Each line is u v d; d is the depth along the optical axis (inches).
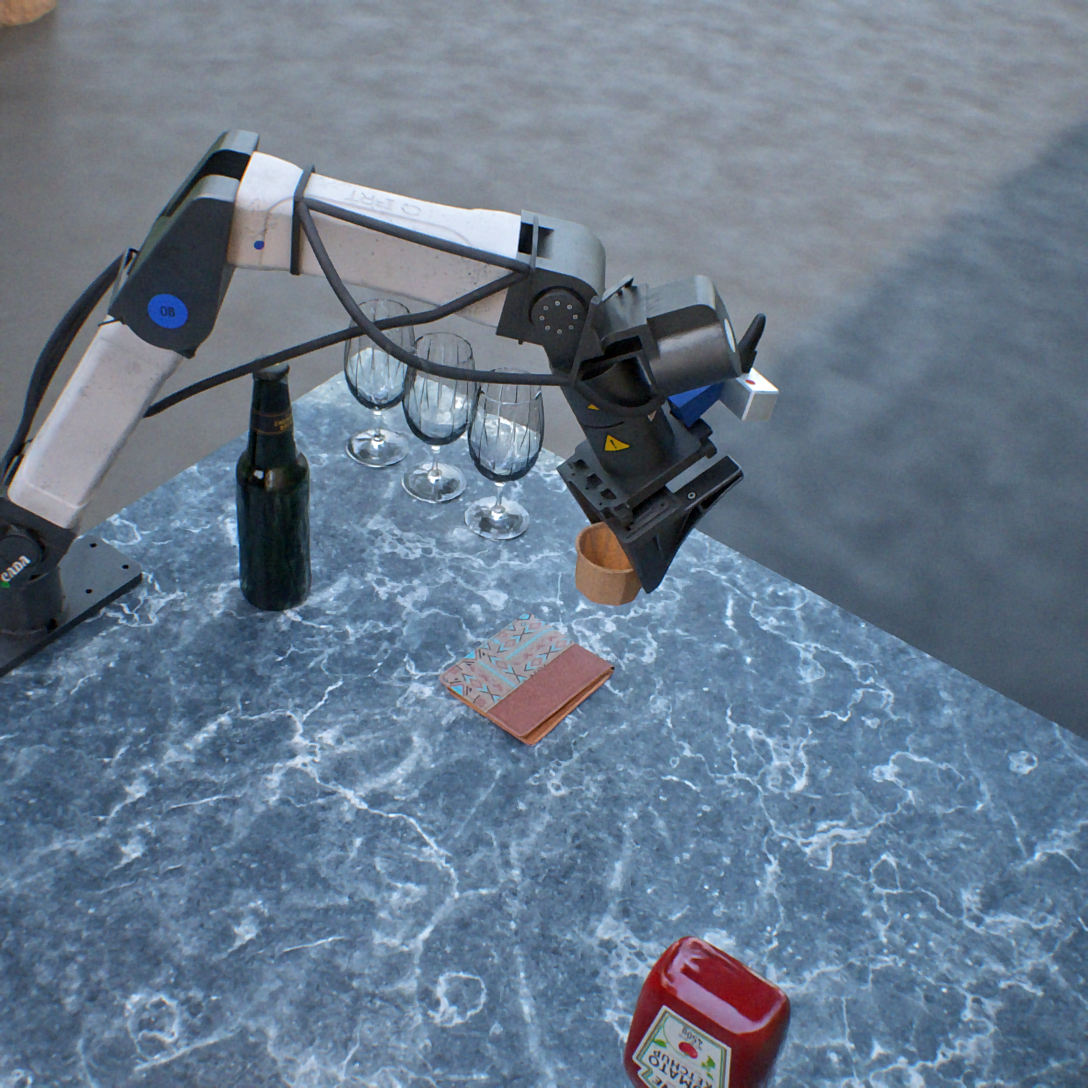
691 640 52.04
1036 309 135.03
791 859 45.54
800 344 127.26
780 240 139.62
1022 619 104.72
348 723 47.96
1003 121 163.26
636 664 50.98
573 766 47.49
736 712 49.77
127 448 109.68
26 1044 38.80
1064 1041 41.57
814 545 108.53
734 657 51.62
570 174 145.20
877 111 161.87
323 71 157.03
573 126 152.62
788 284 134.09
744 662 51.49
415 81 157.05
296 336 121.69
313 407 59.66
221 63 156.55
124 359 41.73
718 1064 32.56
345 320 123.92
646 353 40.83
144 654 49.31
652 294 41.21
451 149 146.81
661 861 45.09
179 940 41.59
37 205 133.08
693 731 49.00
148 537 53.39
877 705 50.54
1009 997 42.52
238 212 38.38
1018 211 148.33
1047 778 48.77
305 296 125.99
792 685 50.89
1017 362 128.38
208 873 43.32
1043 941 44.04
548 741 48.16
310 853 44.17
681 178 146.61
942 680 51.66
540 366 121.58
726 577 54.54
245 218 38.48
